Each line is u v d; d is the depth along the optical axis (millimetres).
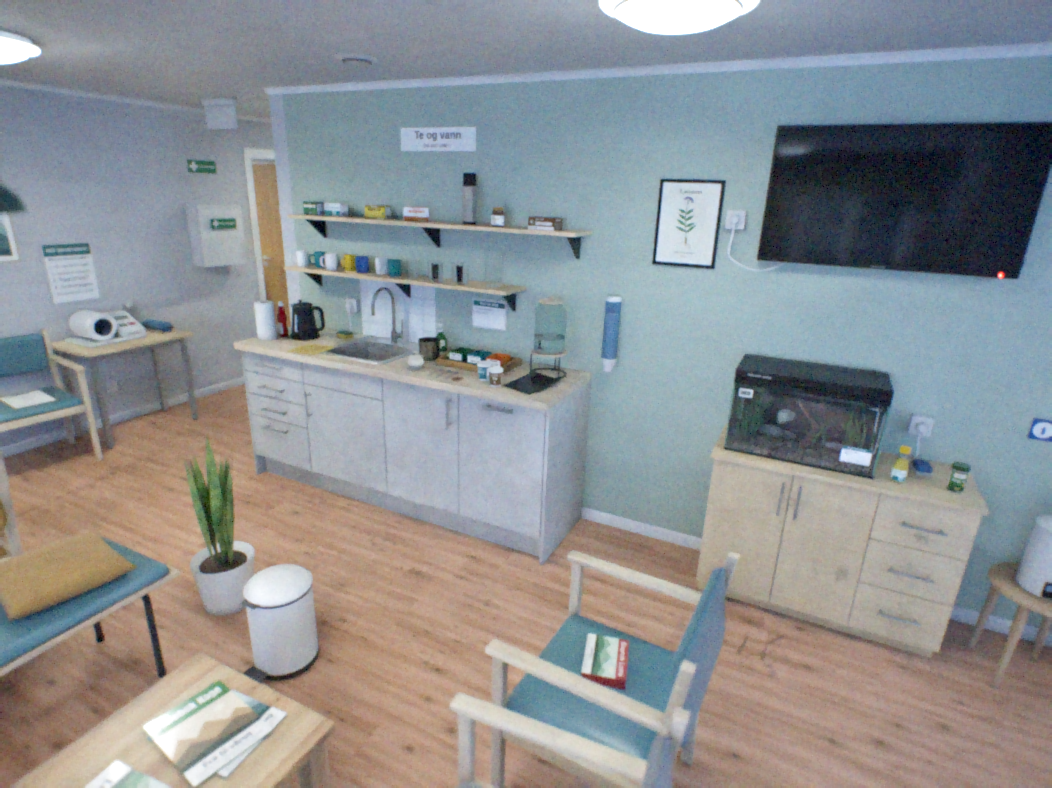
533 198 3154
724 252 2806
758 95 2571
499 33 2239
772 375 2519
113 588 2106
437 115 3269
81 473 3884
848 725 2208
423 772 1974
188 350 5159
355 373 3305
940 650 2598
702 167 2748
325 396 3460
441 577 2969
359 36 2357
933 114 2328
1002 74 2208
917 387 2607
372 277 3474
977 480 2603
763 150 2620
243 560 2696
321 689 2285
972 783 2002
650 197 2887
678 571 3083
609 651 1838
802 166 2506
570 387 3017
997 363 2456
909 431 2636
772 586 2712
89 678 2298
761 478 2598
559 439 3002
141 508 3496
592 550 3239
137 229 4608
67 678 2295
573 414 3127
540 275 3258
